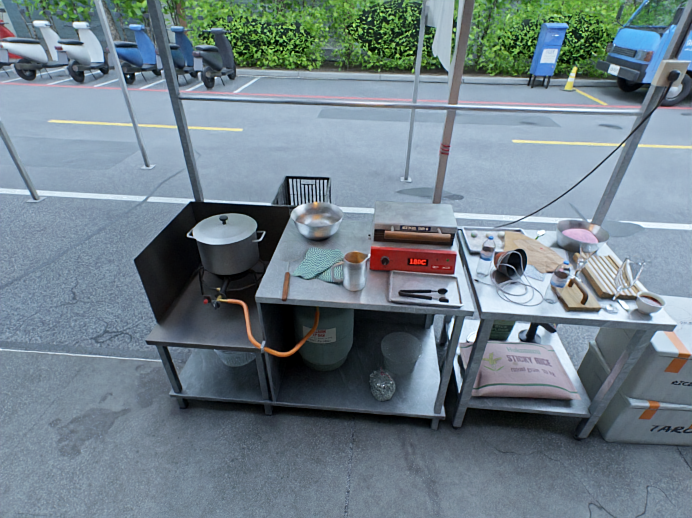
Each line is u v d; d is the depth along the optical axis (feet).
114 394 6.416
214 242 5.252
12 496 5.127
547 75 28.171
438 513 5.024
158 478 5.327
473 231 5.781
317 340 5.809
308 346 5.954
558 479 5.411
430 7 9.912
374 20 30.211
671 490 5.332
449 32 7.316
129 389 6.499
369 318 7.327
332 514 4.991
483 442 5.831
